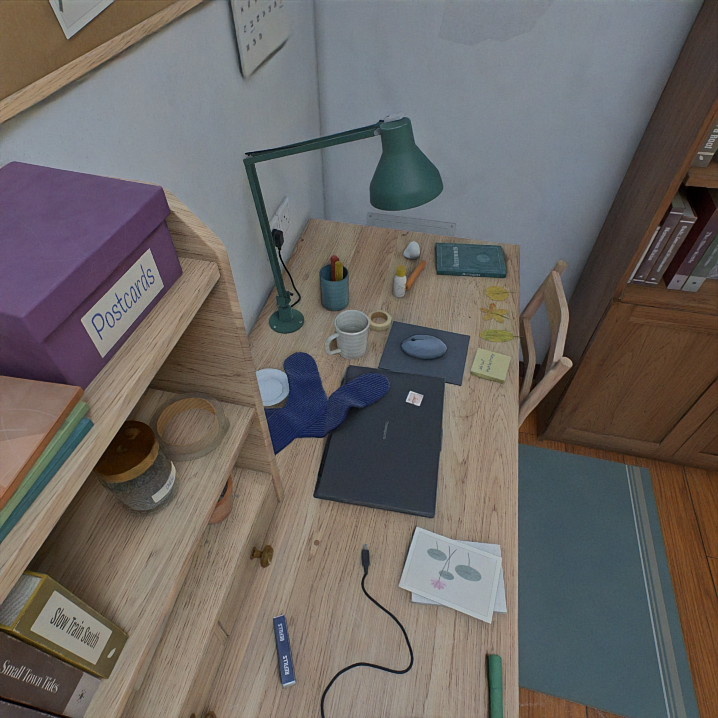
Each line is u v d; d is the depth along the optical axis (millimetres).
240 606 784
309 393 1062
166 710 613
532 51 1245
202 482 610
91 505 590
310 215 1546
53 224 383
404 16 1251
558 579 1530
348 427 986
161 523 575
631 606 1483
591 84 1269
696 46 1099
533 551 1586
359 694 709
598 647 1411
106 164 630
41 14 504
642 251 1221
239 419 673
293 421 1000
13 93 487
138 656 487
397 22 1263
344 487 898
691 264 1259
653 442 1709
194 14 767
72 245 366
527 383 1177
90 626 430
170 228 481
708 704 1333
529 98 1321
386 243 1441
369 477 912
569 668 1376
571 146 1385
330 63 1367
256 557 790
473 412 1037
